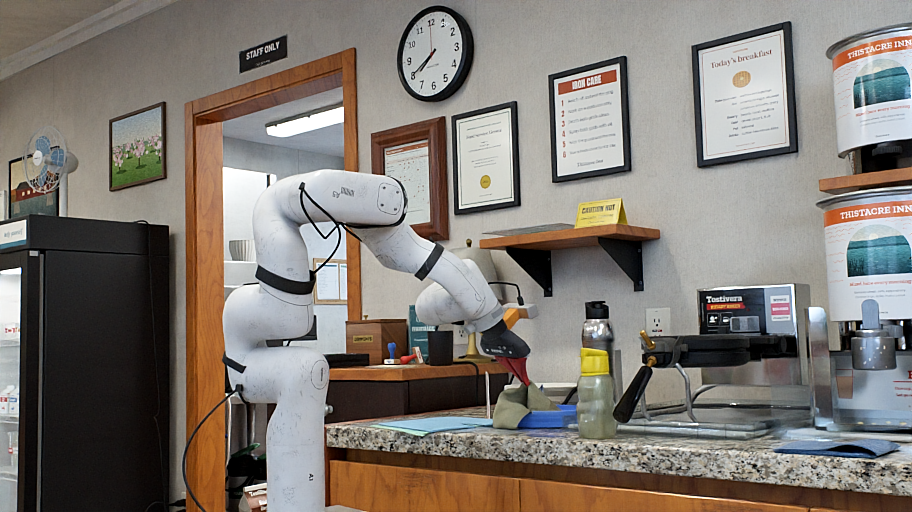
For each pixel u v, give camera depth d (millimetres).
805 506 1355
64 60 4599
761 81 2221
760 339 1824
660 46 2414
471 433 1775
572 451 1602
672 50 2390
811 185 2141
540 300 2631
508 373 2695
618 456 1542
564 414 1819
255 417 4711
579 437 1653
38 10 4262
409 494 1861
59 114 4612
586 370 1632
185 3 3908
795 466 1349
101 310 3594
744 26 2265
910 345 1752
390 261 1651
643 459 1511
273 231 1510
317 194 1469
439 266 1647
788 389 2155
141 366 3702
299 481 1490
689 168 2344
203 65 3802
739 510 1408
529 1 2704
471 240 2696
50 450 3407
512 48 2738
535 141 2667
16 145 4913
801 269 2147
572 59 2595
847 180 1875
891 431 1505
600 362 1628
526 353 1788
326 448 2022
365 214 1523
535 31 2685
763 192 2214
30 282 3398
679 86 2372
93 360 3554
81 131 4458
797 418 1735
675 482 1532
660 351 1662
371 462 2007
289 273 1502
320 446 1522
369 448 1934
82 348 3525
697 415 1968
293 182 1526
